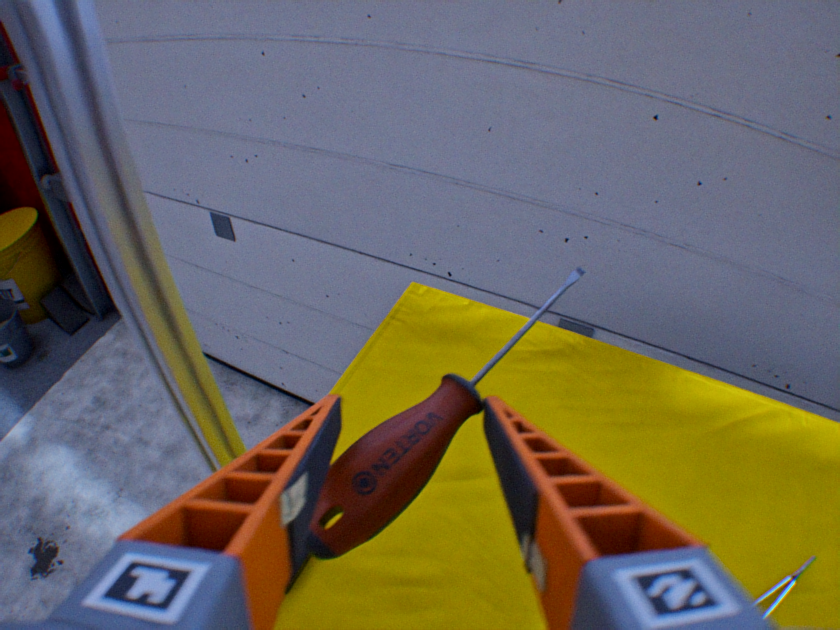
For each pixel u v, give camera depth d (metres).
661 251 0.720
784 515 0.374
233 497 0.105
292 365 1.414
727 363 0.782
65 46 0.119
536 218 0.786
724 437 0.437
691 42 0.516
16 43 0.118
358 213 0.945
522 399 0.476
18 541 1.144
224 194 1.080
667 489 0.404
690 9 0.491
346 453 0.166
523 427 0.150
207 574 0.067
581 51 0.590
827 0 0.417
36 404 1.487
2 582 1.059
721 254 0.674
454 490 0.412
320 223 1.007
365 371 0.500
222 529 0.089
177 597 0.060
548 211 0.769
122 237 0.167
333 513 0.166
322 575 0.361
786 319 0.678
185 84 0.917
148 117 1.028
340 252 1.035
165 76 0.925
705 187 0.626
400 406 0.472
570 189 0.728
